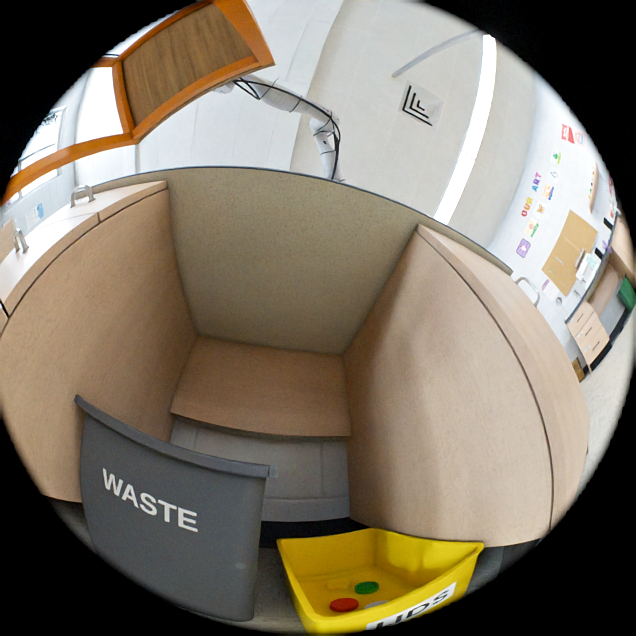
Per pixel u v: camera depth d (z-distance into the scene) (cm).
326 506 36.6
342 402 57.6
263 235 38.9
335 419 52.9
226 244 39.8
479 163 154.8
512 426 10.4
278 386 57.3
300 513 33.9
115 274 20.6
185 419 46.6
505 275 38.0
